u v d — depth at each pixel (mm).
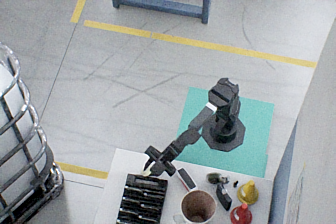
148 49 3978
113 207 2530
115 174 2604
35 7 4149
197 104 2986
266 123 2935
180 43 4003
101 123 3705
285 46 3993
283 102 3782
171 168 2497
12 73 2653
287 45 3997
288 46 3993
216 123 2841
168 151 2412
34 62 3925
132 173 2606
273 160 3585
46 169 3189
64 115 3732
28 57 3944
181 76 3875
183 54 3959
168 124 3703
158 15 4117
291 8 4150
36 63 3921
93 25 4072
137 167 2620
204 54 3960
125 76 3874
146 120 3716
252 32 4049
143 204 2445
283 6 4158
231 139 2865
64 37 4024
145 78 3867
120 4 4163
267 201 2545
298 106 3768
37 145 3019
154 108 3758
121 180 2590
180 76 3875
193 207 2449
